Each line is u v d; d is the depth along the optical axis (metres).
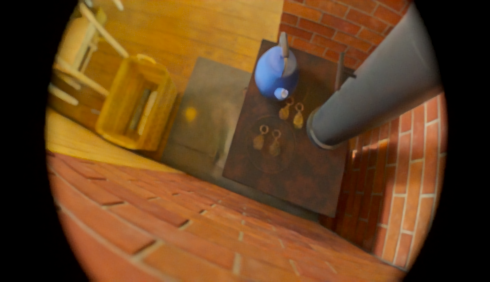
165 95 1.288
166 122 1.438
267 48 0.724
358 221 0.818
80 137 0.769
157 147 1.397
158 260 0.185
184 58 1.565
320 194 0.606
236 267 0.251
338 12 0.784
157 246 0.222
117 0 1.608
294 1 0.827
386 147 0.754
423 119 0.563
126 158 0.821
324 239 0.704
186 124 1.435
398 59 0.237
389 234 0.593
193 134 1.418
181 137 1.414
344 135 0.478
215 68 1.534
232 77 1.514
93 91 1.522
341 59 0.360
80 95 1.518
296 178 0.618
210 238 0.312
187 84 1.507
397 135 0.697
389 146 0.734
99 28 1.232
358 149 0.994
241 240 0.377
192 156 1.382
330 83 0.689
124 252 0.175
